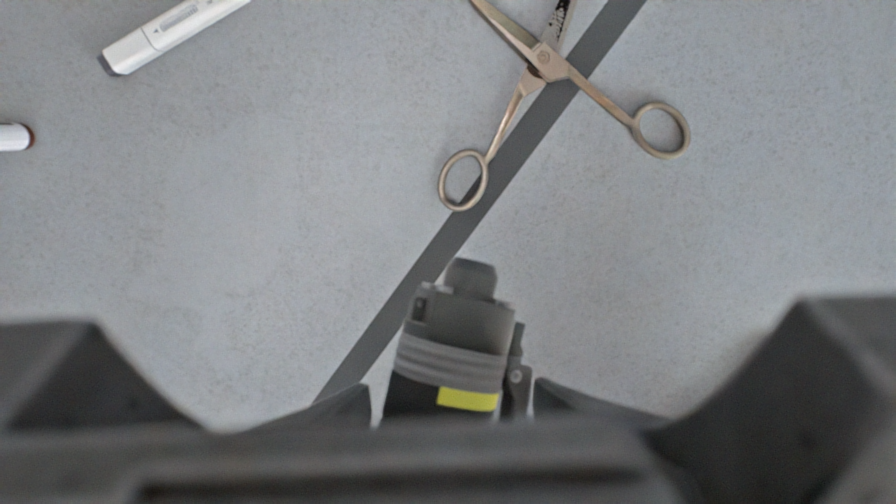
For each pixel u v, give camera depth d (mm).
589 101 343
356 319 380
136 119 348
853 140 348
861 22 331
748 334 381
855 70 338
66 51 338
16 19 334
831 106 343
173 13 318
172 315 380
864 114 344
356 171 355
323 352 386
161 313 380
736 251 366
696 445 60
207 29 335
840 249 366
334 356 387
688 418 61
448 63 339
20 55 339
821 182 355
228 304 378
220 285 374
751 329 380
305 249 368
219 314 379
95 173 356
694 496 60
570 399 112
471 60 338
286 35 335
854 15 331
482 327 135
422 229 364
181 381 392
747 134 348
